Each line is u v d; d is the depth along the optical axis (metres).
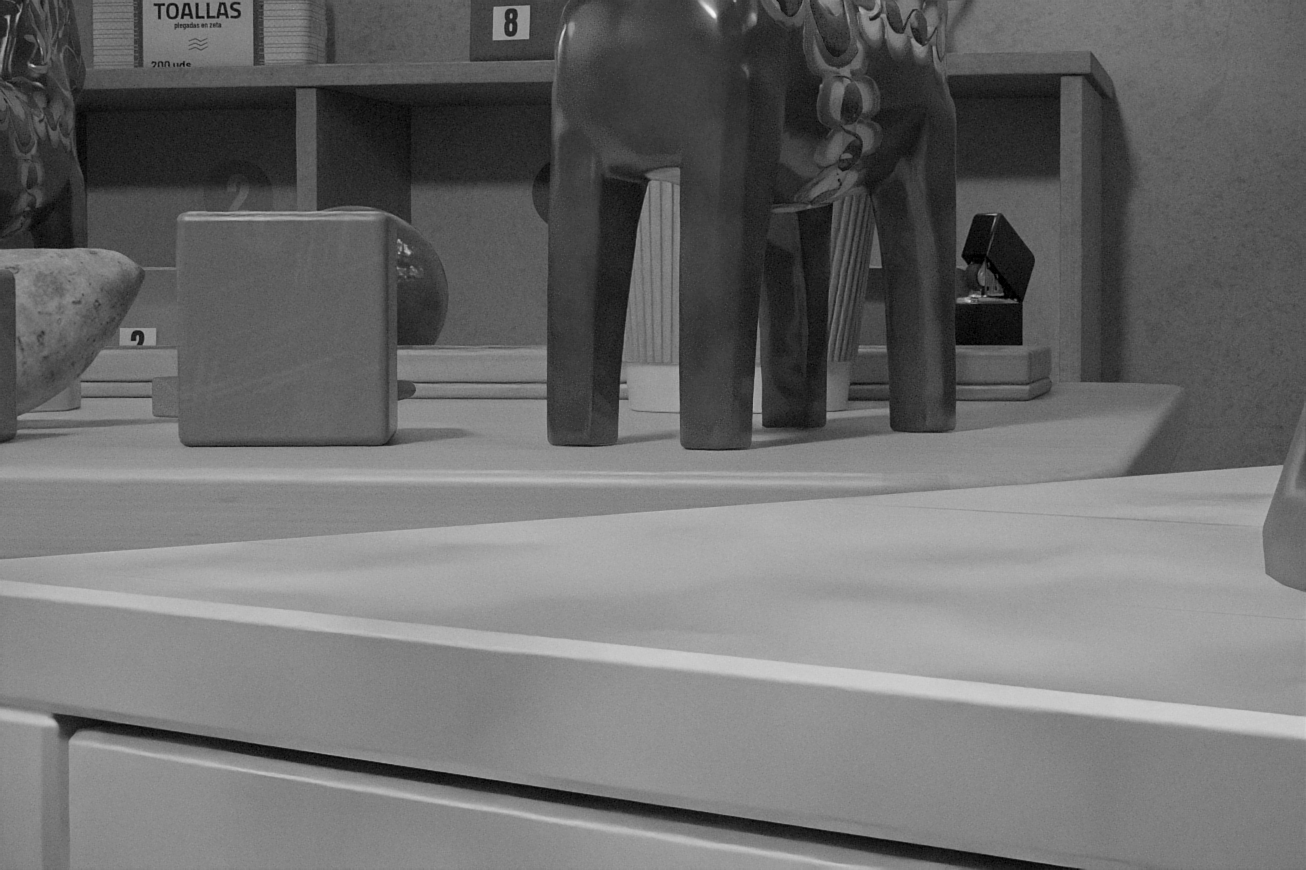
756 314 0.795
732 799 0.319
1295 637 0.336
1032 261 1.354
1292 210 3.015
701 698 0.321
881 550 0.451
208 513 0.721
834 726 0.309
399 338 1.316
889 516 0.519
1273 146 3.015
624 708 0.329
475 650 0.344
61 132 1.366
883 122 0.852
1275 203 3.018
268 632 0.369
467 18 3.162
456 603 0.376
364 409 0.815
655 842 0.329
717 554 0.445
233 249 0.812
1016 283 1.343
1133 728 0.284
